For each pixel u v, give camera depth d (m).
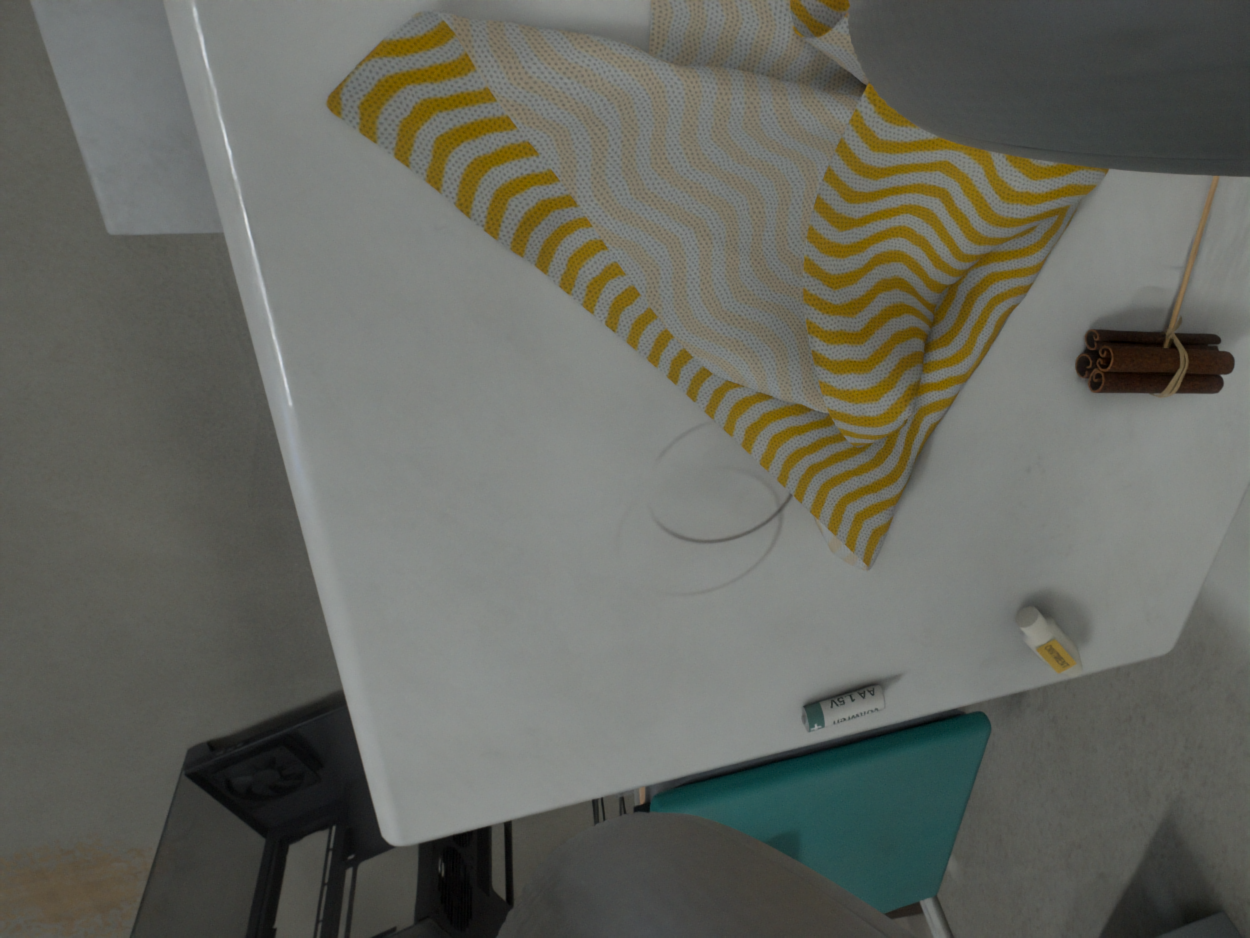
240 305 1.091
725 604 0.441
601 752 0.468
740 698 0.485
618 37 0.284
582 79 0.274
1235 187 0.414
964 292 0.382
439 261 0.301
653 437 0.372
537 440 0.352
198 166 0.278
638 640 0.433
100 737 1.348
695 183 0.312
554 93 0.273
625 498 0.384
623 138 0.292
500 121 0.283
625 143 0.294
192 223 0.286
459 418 0.335
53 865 1.446
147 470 1.158
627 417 0.362
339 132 0.270
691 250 0.323
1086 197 0.386
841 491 0.398
